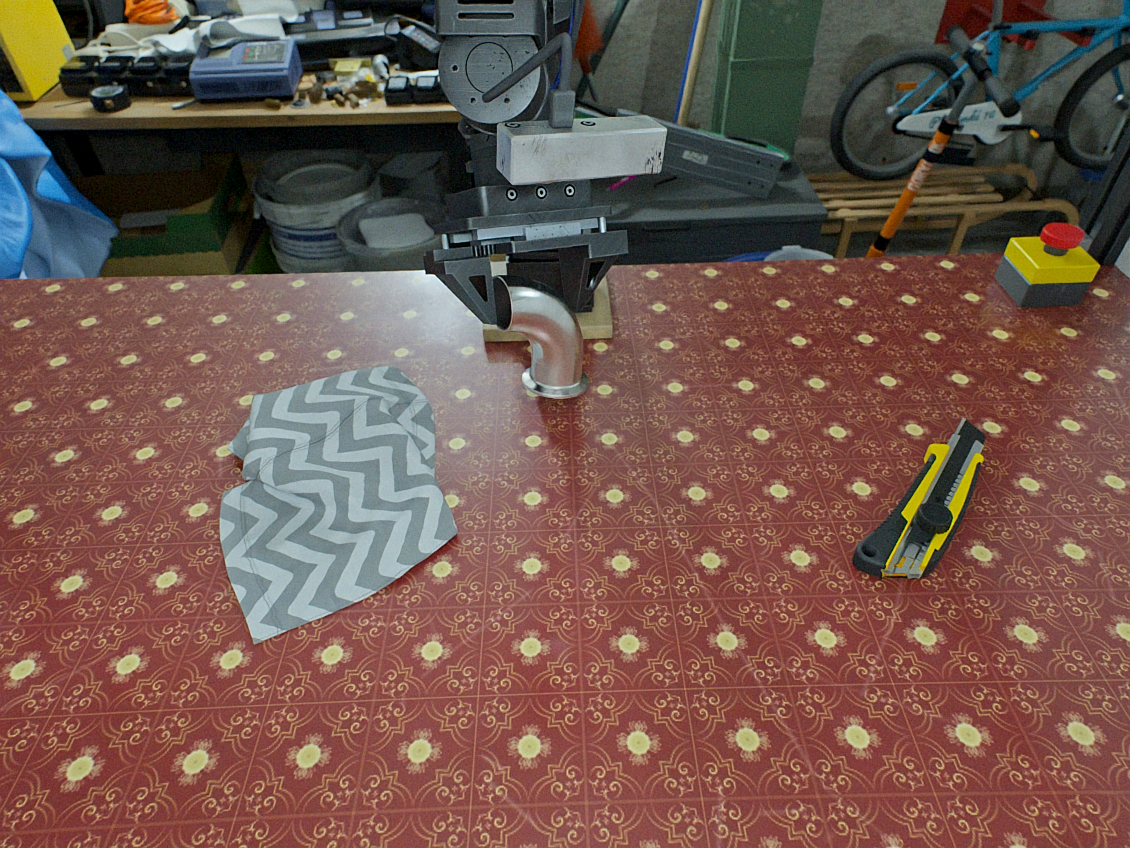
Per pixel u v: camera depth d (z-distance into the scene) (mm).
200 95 1755
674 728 526
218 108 1758
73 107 1763
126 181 2239
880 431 742
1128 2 2109
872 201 2509
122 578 627
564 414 767
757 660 563
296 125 1750
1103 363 814
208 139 1837
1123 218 920
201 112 1741
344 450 708
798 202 2210
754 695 543
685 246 2221
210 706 544
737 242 2221
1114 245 936
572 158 399
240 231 2175
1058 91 2608
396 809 490
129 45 2052
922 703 538
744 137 2397
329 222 2012
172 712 541
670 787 497
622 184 2317
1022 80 2577
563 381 547
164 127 1742
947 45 2488
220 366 833
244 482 704
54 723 538
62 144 2570
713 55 2468
